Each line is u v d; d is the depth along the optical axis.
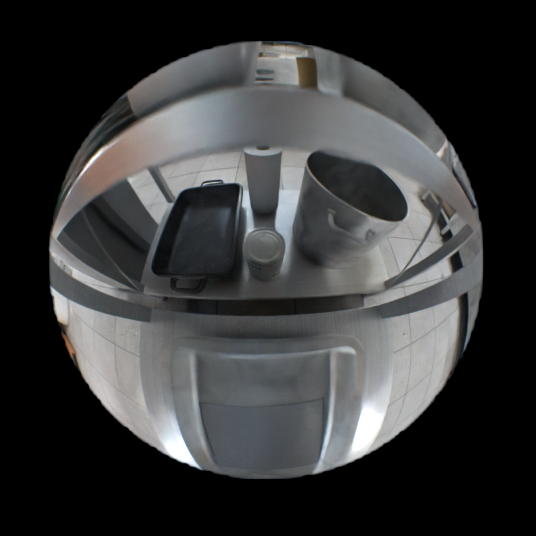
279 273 0.420
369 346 0.266
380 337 0.272
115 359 0.368
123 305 0.209
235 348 0.180
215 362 0.220
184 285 0.404
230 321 0.300
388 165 0.053
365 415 0.176
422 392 0.236
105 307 0.158
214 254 0.430
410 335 0.436
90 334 0.380
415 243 0.660
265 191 0.424
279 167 0.372
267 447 0.130
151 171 0.395
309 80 0.153
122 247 0.384
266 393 0.197
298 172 0.885
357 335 0.280
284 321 0.301
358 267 0.429
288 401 0.189
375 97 0.072
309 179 0.269
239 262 0.437
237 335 0.287
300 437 0.143
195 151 0.052
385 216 0.342
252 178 0.389
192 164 0.977
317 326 0.294
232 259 0.353
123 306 0.208
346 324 0.293
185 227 0.477
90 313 0.442
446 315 0.429
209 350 0.177
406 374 0.348
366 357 0.255
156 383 0.218
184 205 0.499
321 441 0.129
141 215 0.479
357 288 0.399
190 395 0.176
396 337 0.443
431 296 0.150
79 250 0.143
